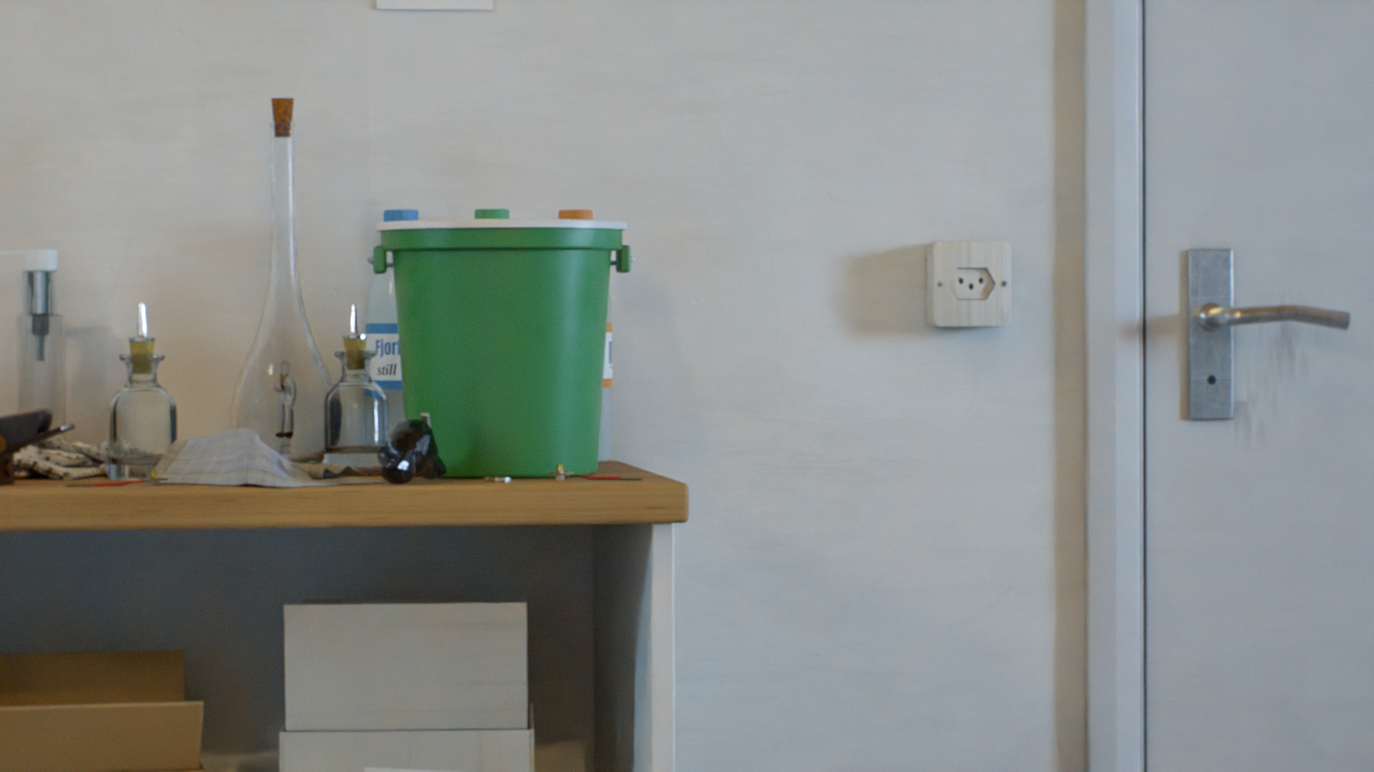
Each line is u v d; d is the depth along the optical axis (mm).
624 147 3274
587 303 2910
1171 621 3348
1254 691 3360
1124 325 3323
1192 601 3351
